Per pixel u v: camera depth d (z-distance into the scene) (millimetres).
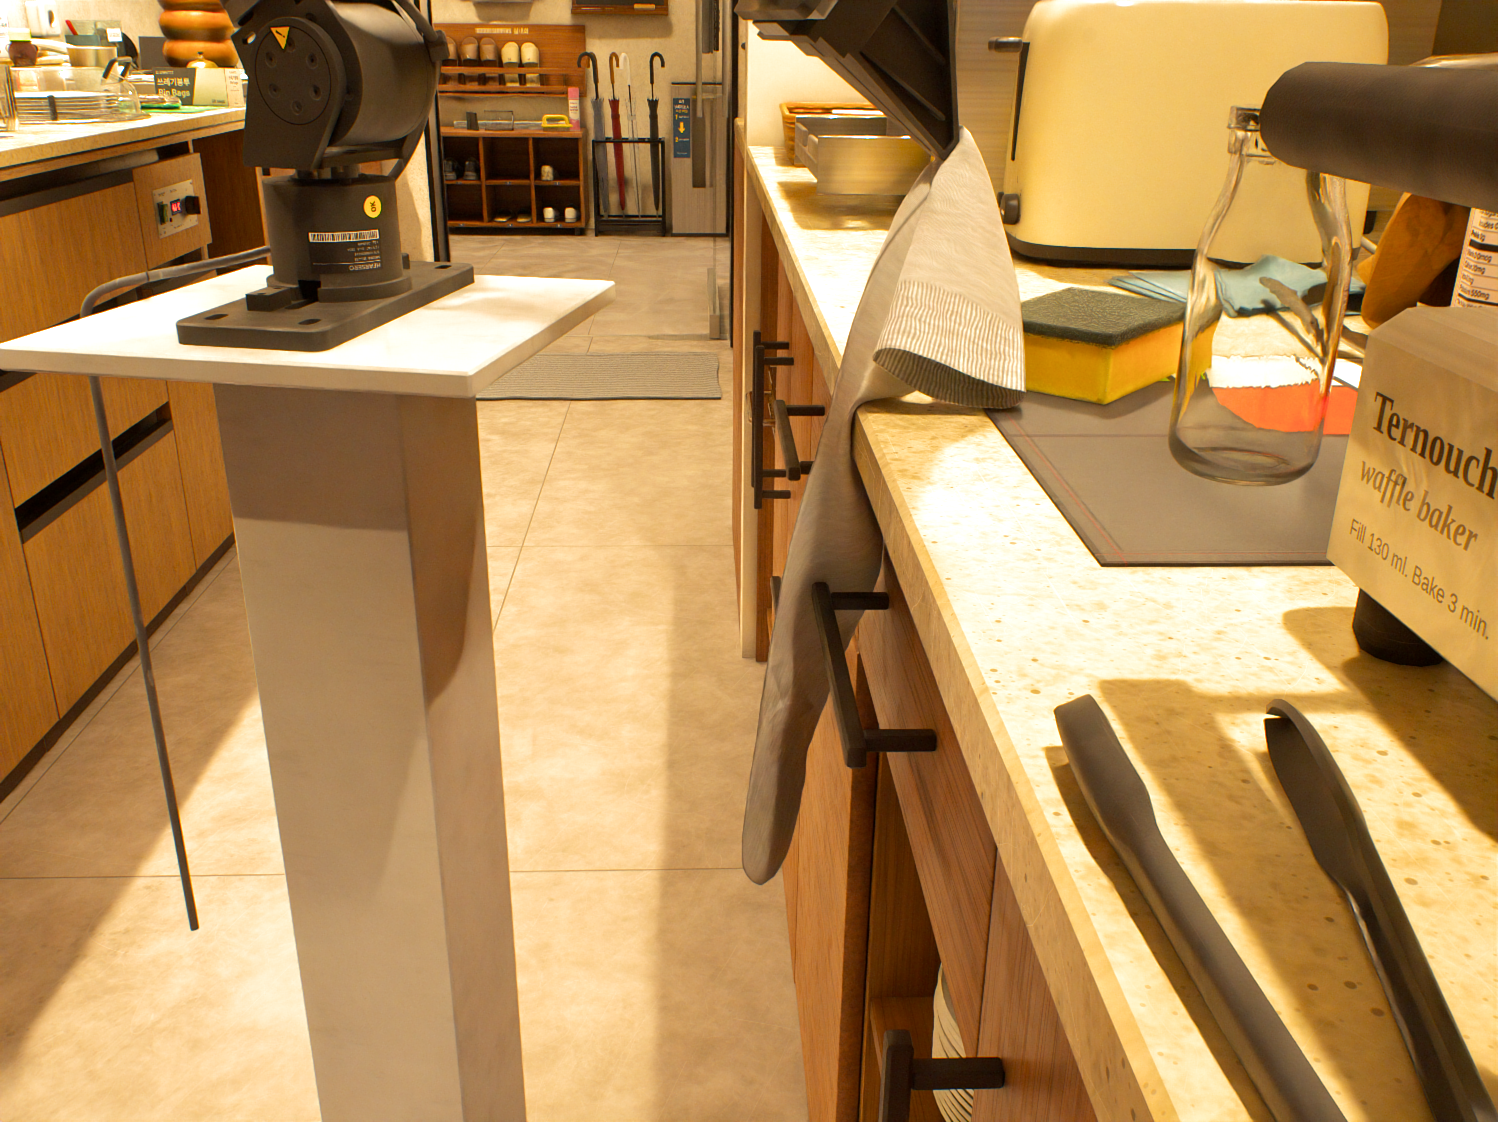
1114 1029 242
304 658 713
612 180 7324
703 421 3792
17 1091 1389
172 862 1771
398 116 638
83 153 2088
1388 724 344
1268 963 255
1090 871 282
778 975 1574
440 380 567
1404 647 373
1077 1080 352
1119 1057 240
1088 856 287
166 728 2107
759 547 2264
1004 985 436
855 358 645
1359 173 262
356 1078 825
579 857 1793
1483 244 582
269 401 658
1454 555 320
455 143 7204
